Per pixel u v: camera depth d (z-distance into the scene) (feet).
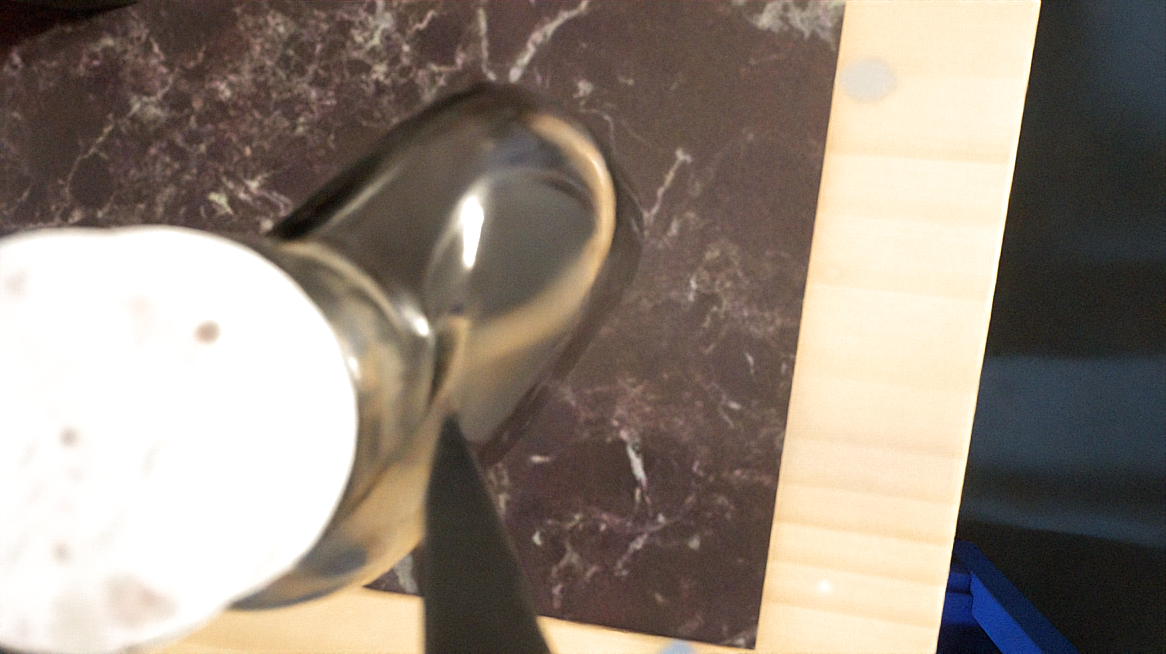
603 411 0.689
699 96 0.661
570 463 0.696
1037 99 3.096
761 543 0.684
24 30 0.716
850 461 0.680
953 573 2.831
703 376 0.678
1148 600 3.198
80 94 0.716
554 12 0.667
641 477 0.690
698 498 0.686
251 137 0.702
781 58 0.652
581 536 0.700
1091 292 3.131
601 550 0.699
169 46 0.704
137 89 0.710
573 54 0.668
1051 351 3.163
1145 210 3.087
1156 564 3.184
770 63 0.653
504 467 0.702
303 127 0.697
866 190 0.662
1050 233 3.129
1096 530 3.198
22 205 0.730
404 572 0.719
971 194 0.654
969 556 3.005
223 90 0.702
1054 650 2.283
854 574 0.687
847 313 0.671
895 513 0.680
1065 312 3.146
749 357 0.673
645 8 0.660
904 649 0.688
